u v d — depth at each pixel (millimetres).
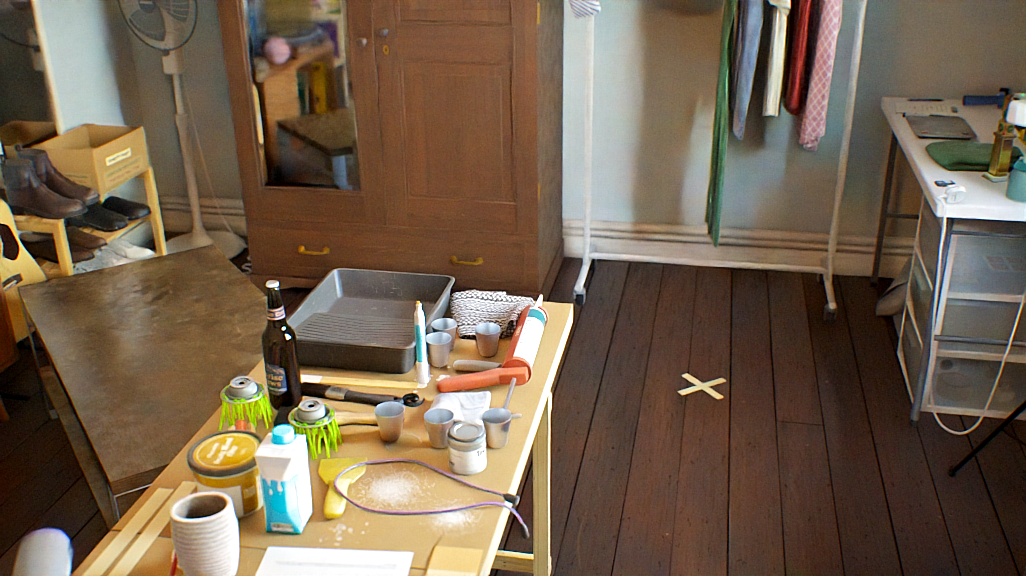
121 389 2477
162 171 4581
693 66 3924
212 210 4587
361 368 1927
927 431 3066
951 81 3760
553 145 3890
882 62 3781
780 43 3381
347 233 3827
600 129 4100
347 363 1927
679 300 3933
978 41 3685
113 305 2917
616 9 3894
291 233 3880
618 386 3339
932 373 3111
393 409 1720
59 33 3879
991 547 2572
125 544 1470
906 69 3774
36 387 3383
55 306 2917
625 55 3959
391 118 3608
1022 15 3621
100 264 3970
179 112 4195
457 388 1845
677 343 3608
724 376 3388
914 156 3121
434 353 1919
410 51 3494
